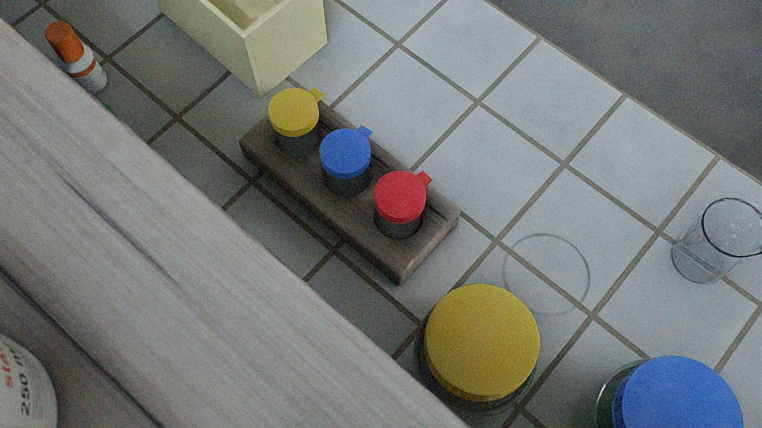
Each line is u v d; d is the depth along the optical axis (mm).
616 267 623
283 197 650
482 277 619
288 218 642
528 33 722
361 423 233
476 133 676
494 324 487
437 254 628
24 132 276
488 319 488
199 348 243
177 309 248
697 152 668
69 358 241
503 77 701
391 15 732
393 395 236
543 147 670
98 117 279
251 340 244
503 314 490
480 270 622
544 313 607
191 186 267
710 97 1687
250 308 248
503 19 729
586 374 586
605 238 634
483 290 497
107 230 260
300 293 250
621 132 677
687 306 609
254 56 637
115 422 233
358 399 236
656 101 1683
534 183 655
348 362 241
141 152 273
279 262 256
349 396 236
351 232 604
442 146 671
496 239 634
